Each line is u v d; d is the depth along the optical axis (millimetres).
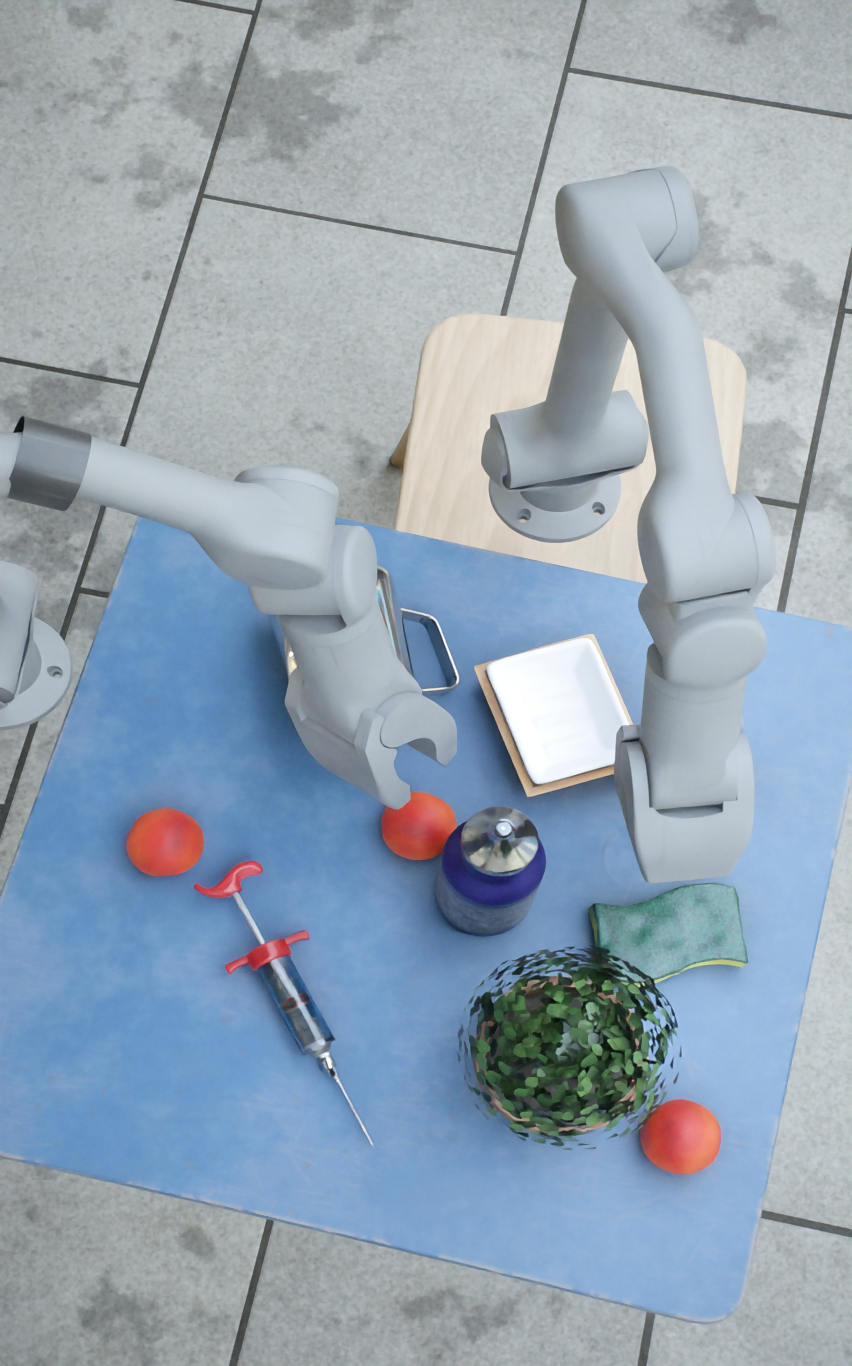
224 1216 2262
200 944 1614
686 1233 1549
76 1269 2241
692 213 1294
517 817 1446
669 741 1412
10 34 2774
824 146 2744
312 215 2693
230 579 1720
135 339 2626
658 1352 2225
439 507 2068
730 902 1609
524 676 1665
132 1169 1556
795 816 1661
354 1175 1558
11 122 2729
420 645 1704
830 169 2732
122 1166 1556
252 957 1584
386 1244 1542
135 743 1669
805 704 1694
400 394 2608
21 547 2525
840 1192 2286
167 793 1656
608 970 1425
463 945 1619
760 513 1291
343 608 1363
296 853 1641
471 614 1714
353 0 2806
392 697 1465
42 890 1626
